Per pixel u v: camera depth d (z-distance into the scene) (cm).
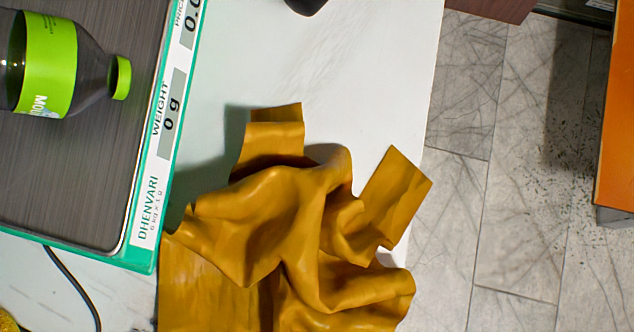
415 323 179.9
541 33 185.2
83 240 74.7
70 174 75.2
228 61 87.7
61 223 74.8
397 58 87.7
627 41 152.4
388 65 87.6
